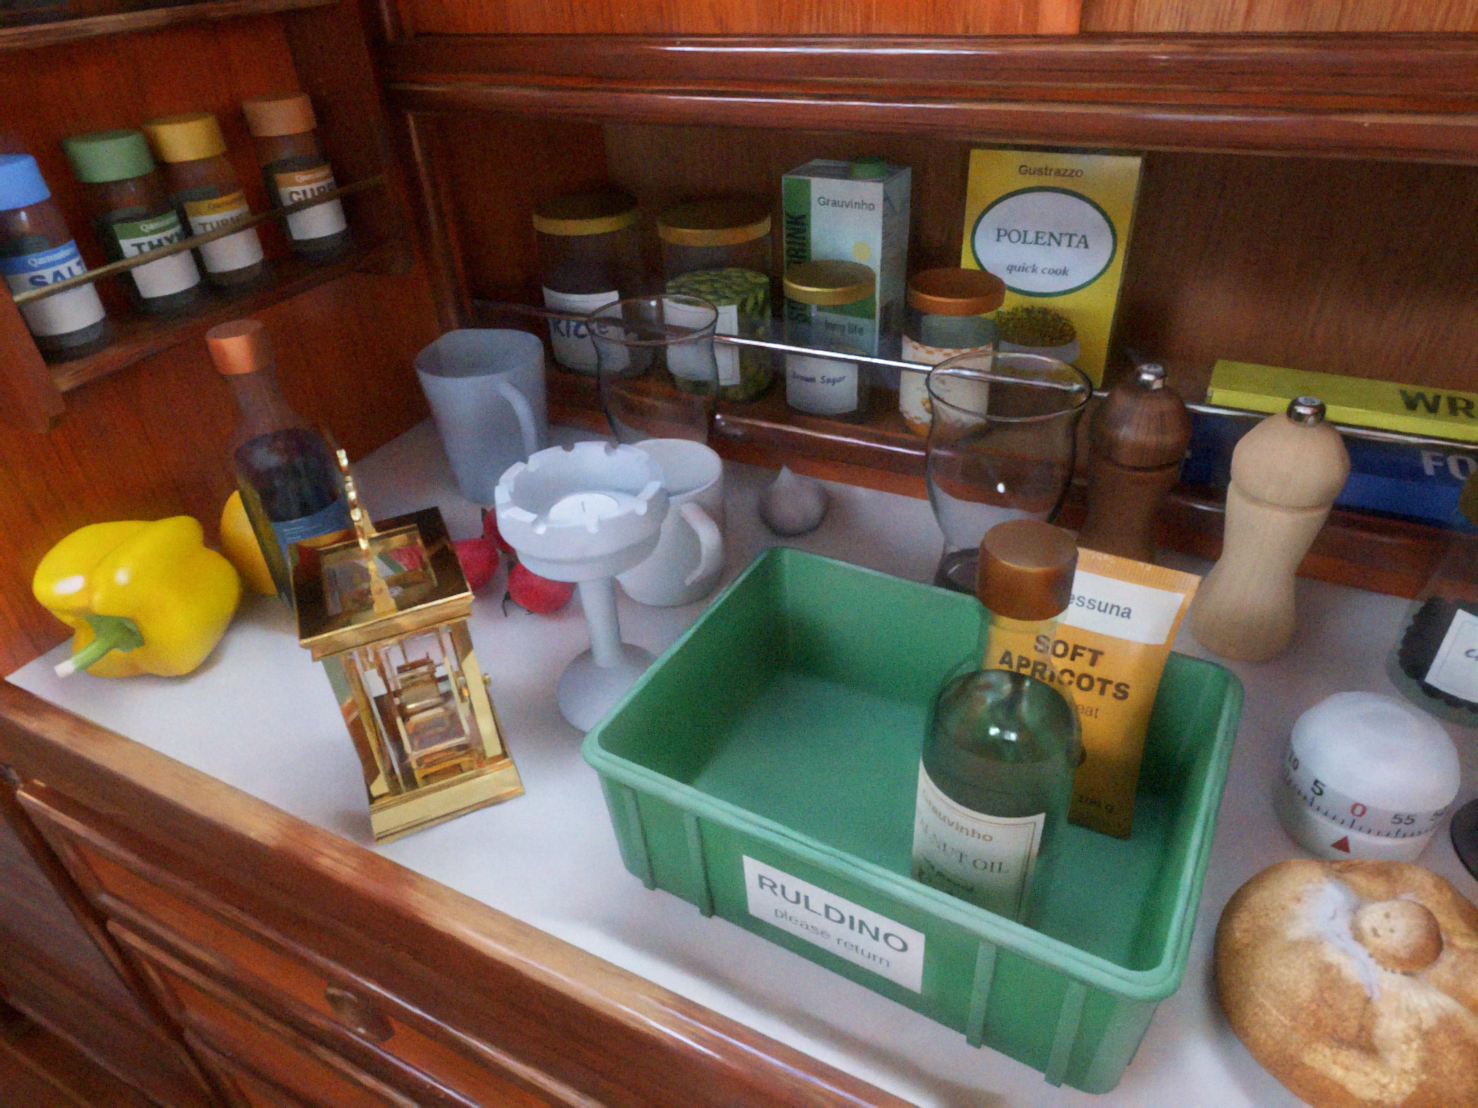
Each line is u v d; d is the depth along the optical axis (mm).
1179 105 494
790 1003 390
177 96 601
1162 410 512
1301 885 354
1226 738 384
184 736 537
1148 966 343
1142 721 421
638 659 529
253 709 553
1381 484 575
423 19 698
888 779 479
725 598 476
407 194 772
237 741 532
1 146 523
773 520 652
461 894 397
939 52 526
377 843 465
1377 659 538
